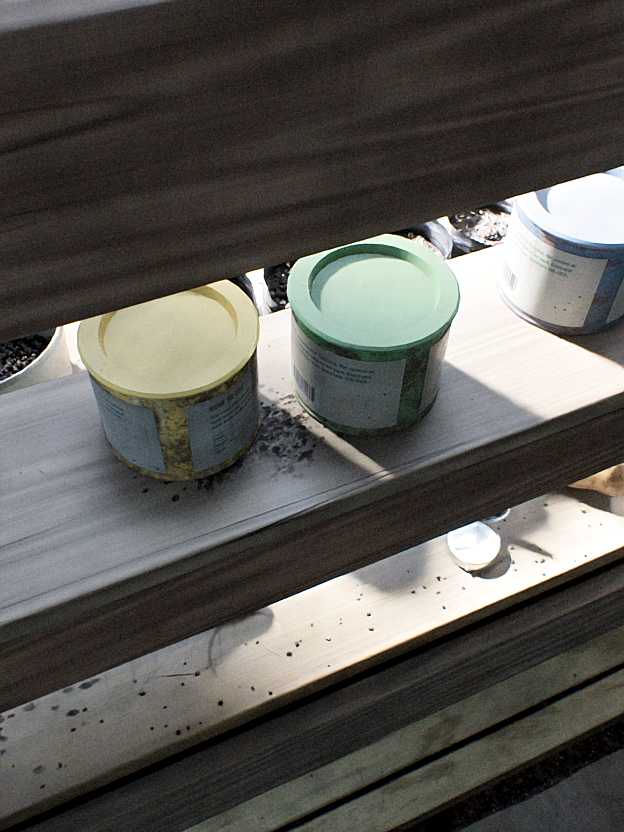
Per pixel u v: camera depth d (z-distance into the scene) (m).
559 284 0.530
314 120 0.278
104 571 0.443
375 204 0.318
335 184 0.302
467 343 0.553
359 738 0.777
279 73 0.260
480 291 0.585
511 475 0.547
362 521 0.505
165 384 0.422
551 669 1.254
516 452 0.526
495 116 0.311
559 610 0.765
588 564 0.769
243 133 0.270
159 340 0.450
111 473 0.483
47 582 0.438
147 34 0.233
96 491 0.475
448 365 0.540
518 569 0.759
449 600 0.738
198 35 0.240
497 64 0.293
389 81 0.279
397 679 0.722
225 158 0.274
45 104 0.236
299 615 0.727
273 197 0.295
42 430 0.502
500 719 1.209
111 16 0.226
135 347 0.446
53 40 0.224
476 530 0.772
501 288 0.579
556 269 0.523
